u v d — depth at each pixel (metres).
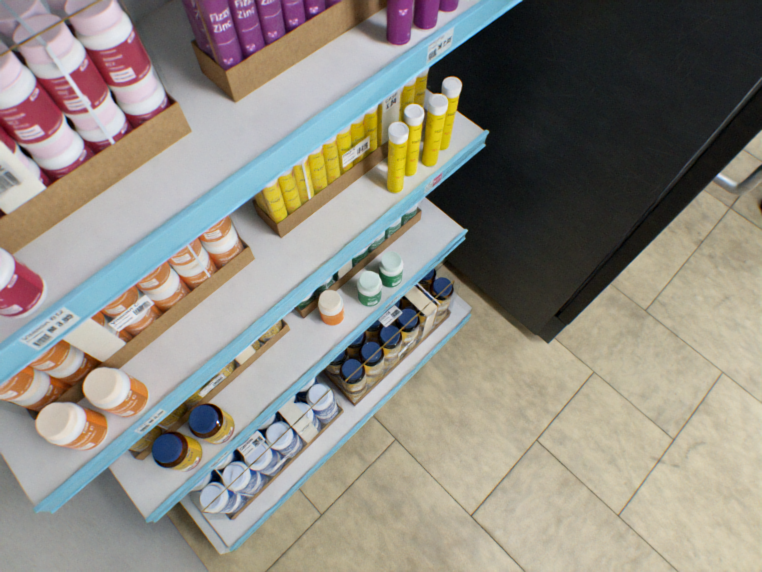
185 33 0.593
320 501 1.449
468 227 1.468
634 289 1.739
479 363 1.626
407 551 1.394
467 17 0.606
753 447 1.512
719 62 0.674
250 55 0.523
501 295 1.593
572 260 1.207
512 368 1.619
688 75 0.718
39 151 0.428
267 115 0.537
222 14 0.462
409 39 0.579
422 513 1.436
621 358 1.634
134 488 0.971
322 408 1.211
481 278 1.618
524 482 1.472
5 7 0.388
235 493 1.110
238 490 1.134
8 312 0.422
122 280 0.476
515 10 0.863
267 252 0.819
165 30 0.595
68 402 0.643
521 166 1.121
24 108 0.387
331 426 1.394
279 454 1.280
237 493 1.124
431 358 1.633
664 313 1.701
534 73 0.924
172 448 0.896
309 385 1.233
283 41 0.534
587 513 1.436
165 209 0.486
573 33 0.811
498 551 1.394
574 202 1.071
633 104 0.815
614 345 1.652
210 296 0.785
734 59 0.658
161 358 0.742
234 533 1.278
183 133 0.521
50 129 0.414
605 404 1.570
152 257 0.486
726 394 1.583
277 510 1.438
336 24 0.573
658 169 0.861
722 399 1.576
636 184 0.917
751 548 1.394
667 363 1.626
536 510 1.440
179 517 1.428
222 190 0.490
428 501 1.450
